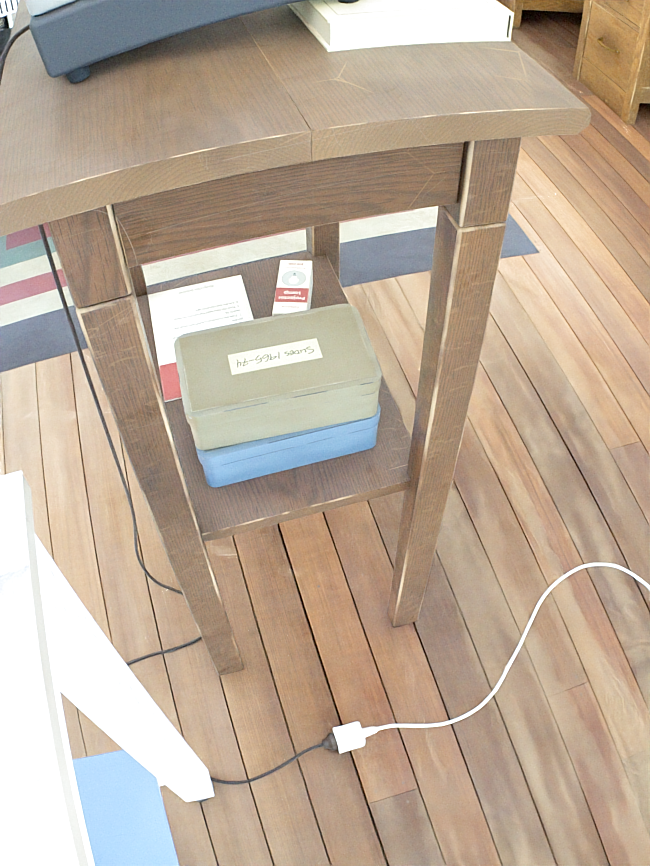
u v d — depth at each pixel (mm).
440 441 818
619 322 1631
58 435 1478
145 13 433
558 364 1563
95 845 855
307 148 427
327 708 1192
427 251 1740
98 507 1390
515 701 1190
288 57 475
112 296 524
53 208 407
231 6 448
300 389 818
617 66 2041
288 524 1367
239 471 898
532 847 1060
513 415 1489
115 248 489
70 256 481
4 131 439
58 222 454
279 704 1196
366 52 479
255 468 903
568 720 1169
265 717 1185
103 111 442
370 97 439
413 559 1052
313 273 1105
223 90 448
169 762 857
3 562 401
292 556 1334
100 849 853
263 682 1216
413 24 476
